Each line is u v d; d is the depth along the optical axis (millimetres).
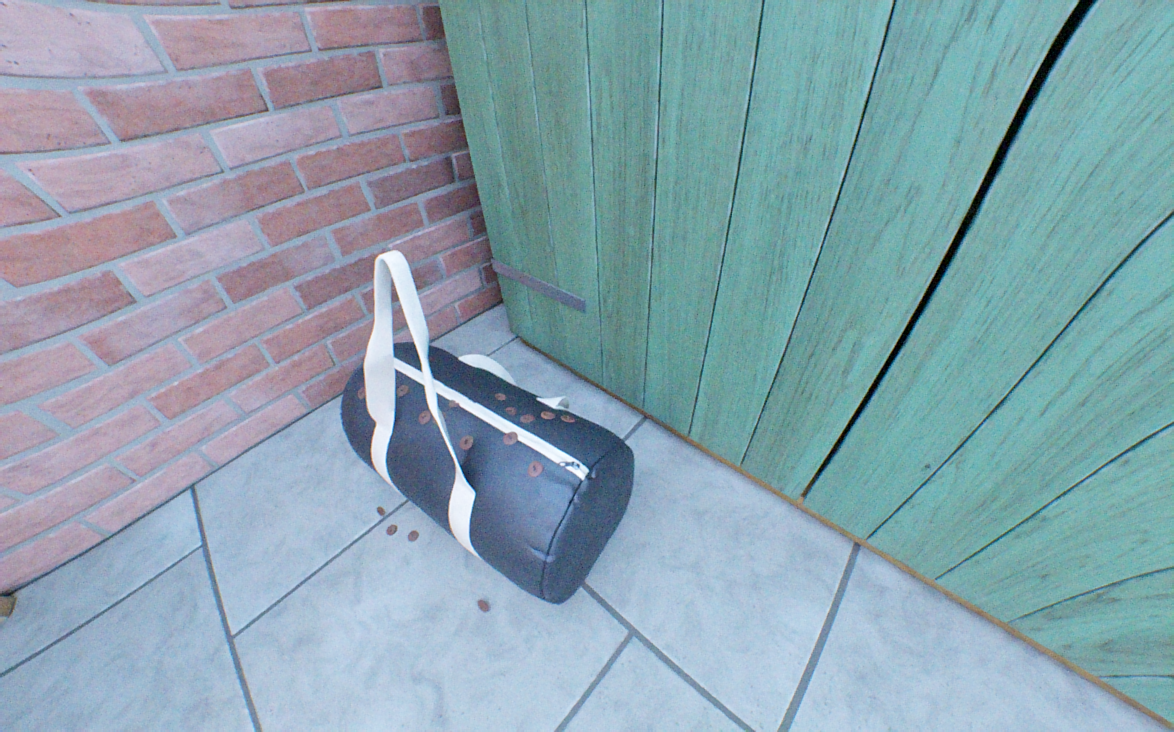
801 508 636
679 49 361
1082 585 345
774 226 400
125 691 435
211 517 644
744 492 671
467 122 647
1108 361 253
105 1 393
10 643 480
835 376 444
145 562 572
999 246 273
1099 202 217
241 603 532
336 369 863
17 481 491
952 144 261
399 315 935
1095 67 191
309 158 646
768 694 446
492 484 450
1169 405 239
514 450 465
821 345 436
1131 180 203
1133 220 210
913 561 499
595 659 488
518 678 472
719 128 381
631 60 400
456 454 483
